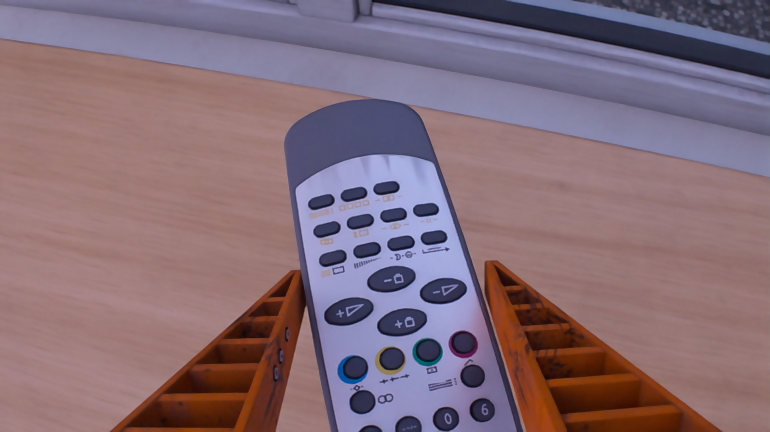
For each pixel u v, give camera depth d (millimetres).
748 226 339
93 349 323
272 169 361
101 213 354
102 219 352
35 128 378
